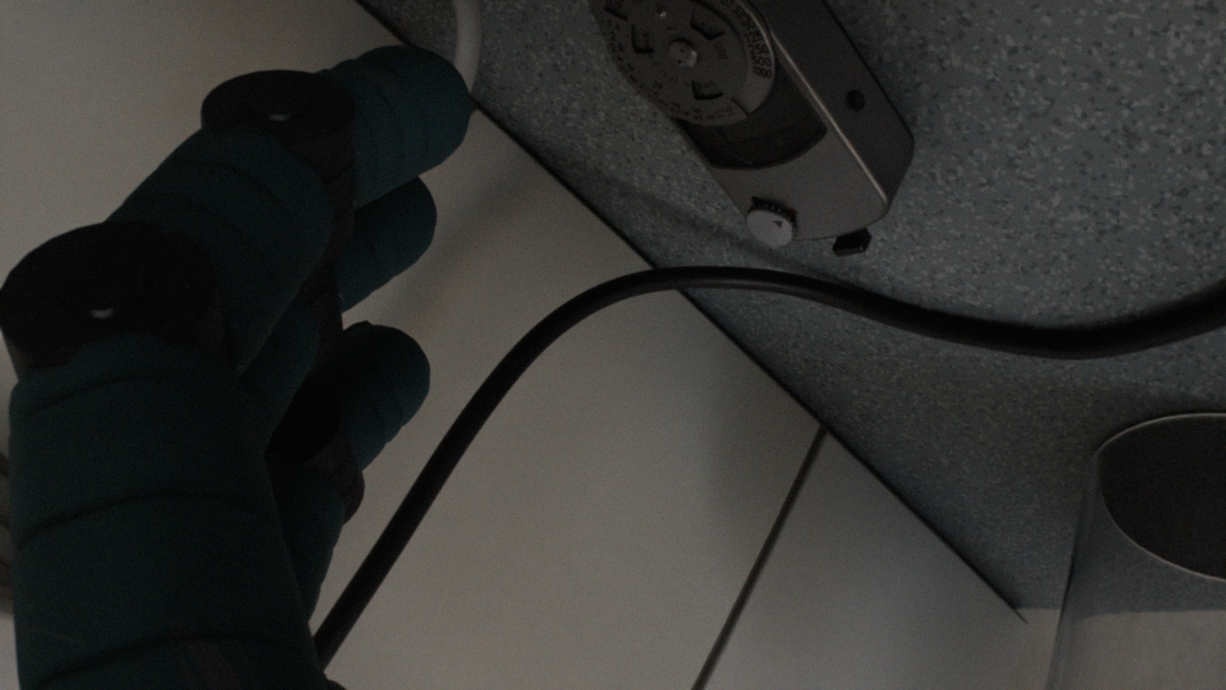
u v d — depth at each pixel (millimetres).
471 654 223
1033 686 343
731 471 273
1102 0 139
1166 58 140
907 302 230
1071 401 225
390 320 228
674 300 273
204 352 57
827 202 182
